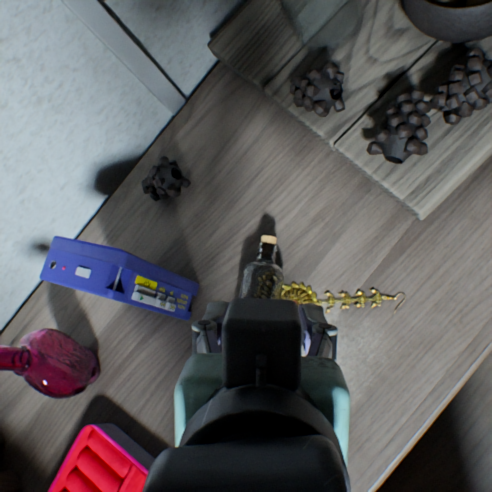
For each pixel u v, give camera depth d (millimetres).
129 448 446
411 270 414
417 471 837
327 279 443
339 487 81
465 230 406
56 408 523
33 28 442
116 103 556
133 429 476
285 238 474
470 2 386
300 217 475
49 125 512
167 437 458
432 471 828
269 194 498
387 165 406
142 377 491
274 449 92
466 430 827
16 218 550
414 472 839
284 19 506
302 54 481
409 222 428
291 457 88
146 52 545
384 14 456
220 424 111
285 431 115
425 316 398
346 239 448
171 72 587
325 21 485
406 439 375
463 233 406
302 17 497
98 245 395
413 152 363
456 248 405
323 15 486
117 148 596
